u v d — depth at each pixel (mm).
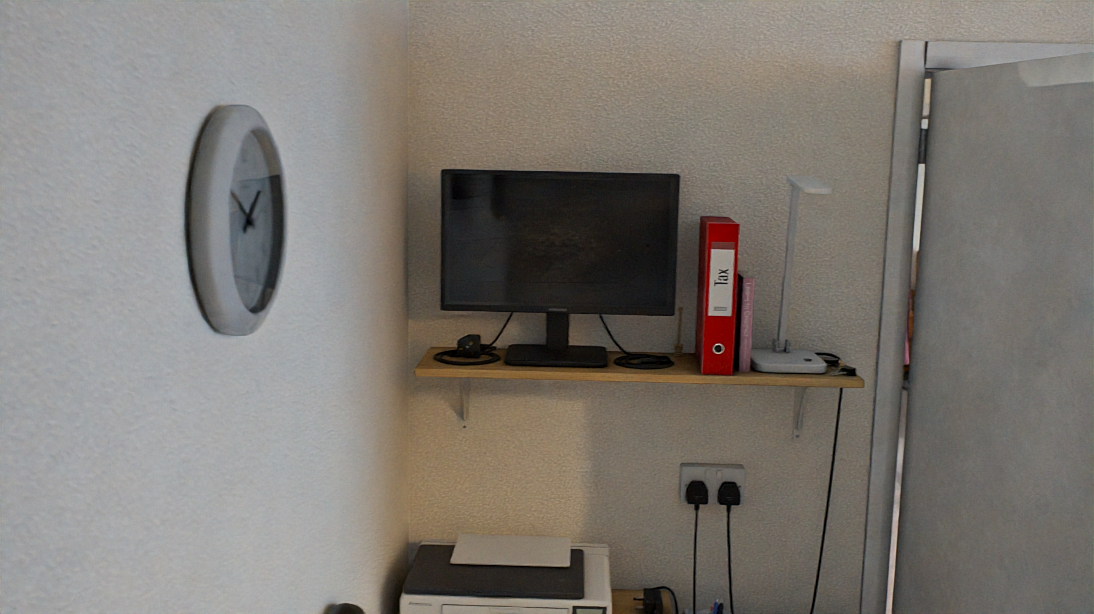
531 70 2258
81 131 798
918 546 2286
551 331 2279
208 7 1060
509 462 2396
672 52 2243
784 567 2413
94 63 816
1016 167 1919
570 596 2036
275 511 1341
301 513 1469
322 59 1525
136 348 907
